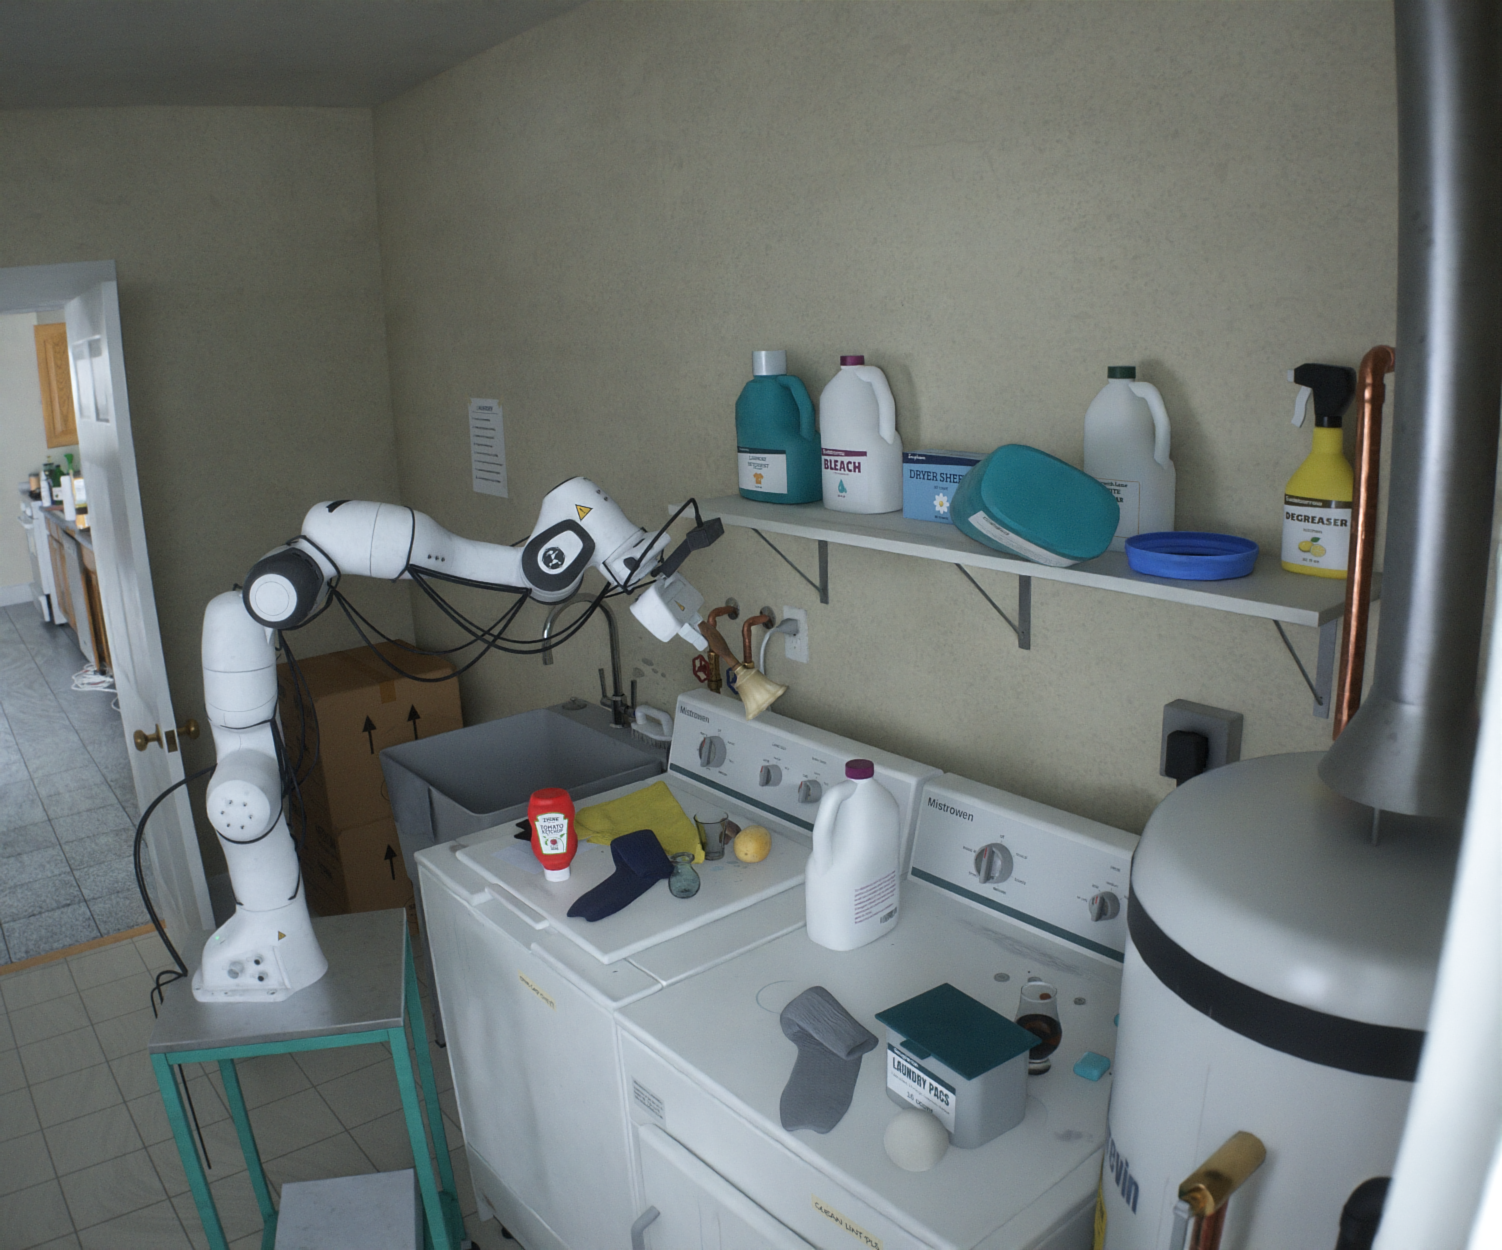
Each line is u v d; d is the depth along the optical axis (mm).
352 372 3749
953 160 1901
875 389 2011
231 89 3103
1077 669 1915
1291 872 800
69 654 7224
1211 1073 784
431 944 2169
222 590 3587
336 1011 1706
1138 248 1674
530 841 2068
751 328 2378
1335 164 1415
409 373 3701
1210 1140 791
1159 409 1605
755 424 2202
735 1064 1470
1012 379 1904
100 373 2647
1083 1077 1397
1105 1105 1344
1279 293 1519
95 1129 2615
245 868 1707
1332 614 1323
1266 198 1502
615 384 2795
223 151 3335
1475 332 722
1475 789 195
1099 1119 1319
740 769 2300
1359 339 1445
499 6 2571
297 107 3456
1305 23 1396
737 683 1761
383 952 1883
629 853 1981
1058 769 1984
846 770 1743
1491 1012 195
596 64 2618
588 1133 1790
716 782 2354
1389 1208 218
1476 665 789
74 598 6835
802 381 2168
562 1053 1797
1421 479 763
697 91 2363
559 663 3267
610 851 2062
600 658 3088
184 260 3326
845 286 2153
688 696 2446
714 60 2304
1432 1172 208
